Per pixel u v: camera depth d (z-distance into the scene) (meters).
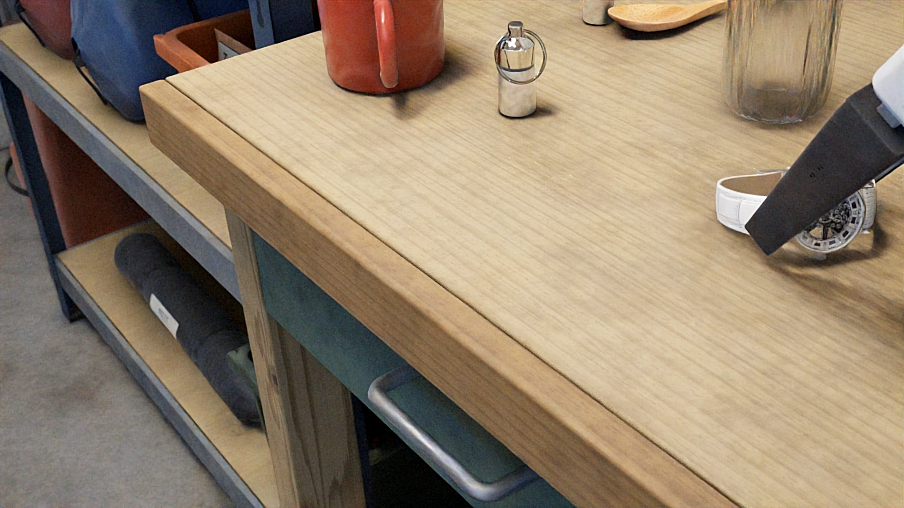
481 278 0.544
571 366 0.483
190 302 1.698
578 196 0.605
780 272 0.535
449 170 0.638
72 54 1.596
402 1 0.693
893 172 0.609
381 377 0.648
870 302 0.511
